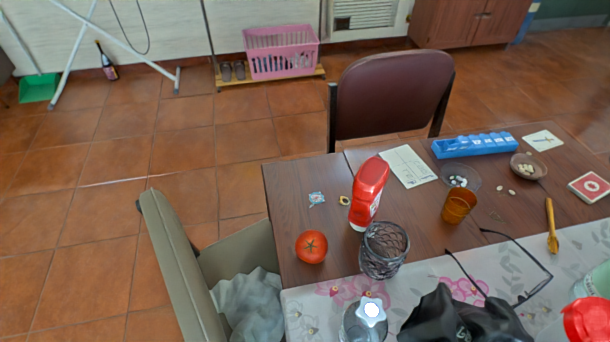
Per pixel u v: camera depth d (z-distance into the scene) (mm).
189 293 486
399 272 605
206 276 911
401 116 1189
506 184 759
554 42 2933
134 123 2086
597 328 425
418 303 567
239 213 1608
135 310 1282
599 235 662
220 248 962
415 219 690
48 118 2120
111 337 1212
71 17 2153
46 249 1462
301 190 743
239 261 929
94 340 1204
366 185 540
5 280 1358
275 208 708
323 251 588
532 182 763
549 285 589
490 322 492
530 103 2267
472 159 815
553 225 667
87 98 2277
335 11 2381
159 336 1217
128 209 1620
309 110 2189
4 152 1897
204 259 942
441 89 1127
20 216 1585
